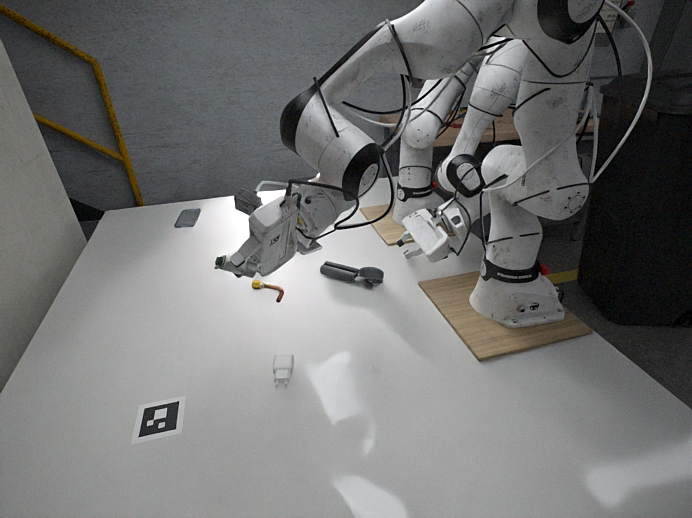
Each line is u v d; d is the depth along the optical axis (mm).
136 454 673
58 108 2191
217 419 729
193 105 2363
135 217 1506
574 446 672
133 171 2395
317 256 1232
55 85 2134
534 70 681
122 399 772
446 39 552
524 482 621
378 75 2561
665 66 2928
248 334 928
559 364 831
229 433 704
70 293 1083
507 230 845
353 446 679
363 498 604
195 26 2164
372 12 2362
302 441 688
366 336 915
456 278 1093
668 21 2819
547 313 941
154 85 2256
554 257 2677
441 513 584
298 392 780
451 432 698
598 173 724
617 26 2829
